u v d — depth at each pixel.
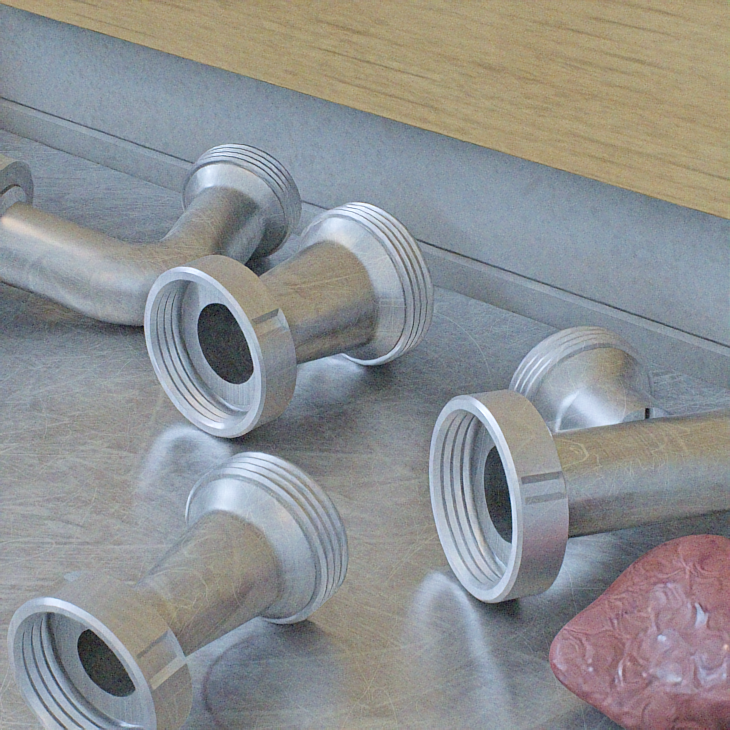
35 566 0.648
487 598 0.622
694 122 0.704
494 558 0.650
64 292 0.809
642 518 0.638
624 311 0.861
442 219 0.912
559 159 0.755
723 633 0.554
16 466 0.712
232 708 0.577
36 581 0.639
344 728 0.570
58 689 0.562
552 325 0.891
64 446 0.728
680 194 0.722
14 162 0.818
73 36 1.049
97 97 1.056
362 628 0.619
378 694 0.586
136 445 0.730
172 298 0.743
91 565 0.650
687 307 0.832
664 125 0.714
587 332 0.698
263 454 0.605
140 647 0.519
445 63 0.776
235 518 0.587
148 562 0.652
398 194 0.926
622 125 0.727
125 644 0.516
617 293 0.856
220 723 0.570
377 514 0.687
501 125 0.769
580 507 0.621
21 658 0.551
